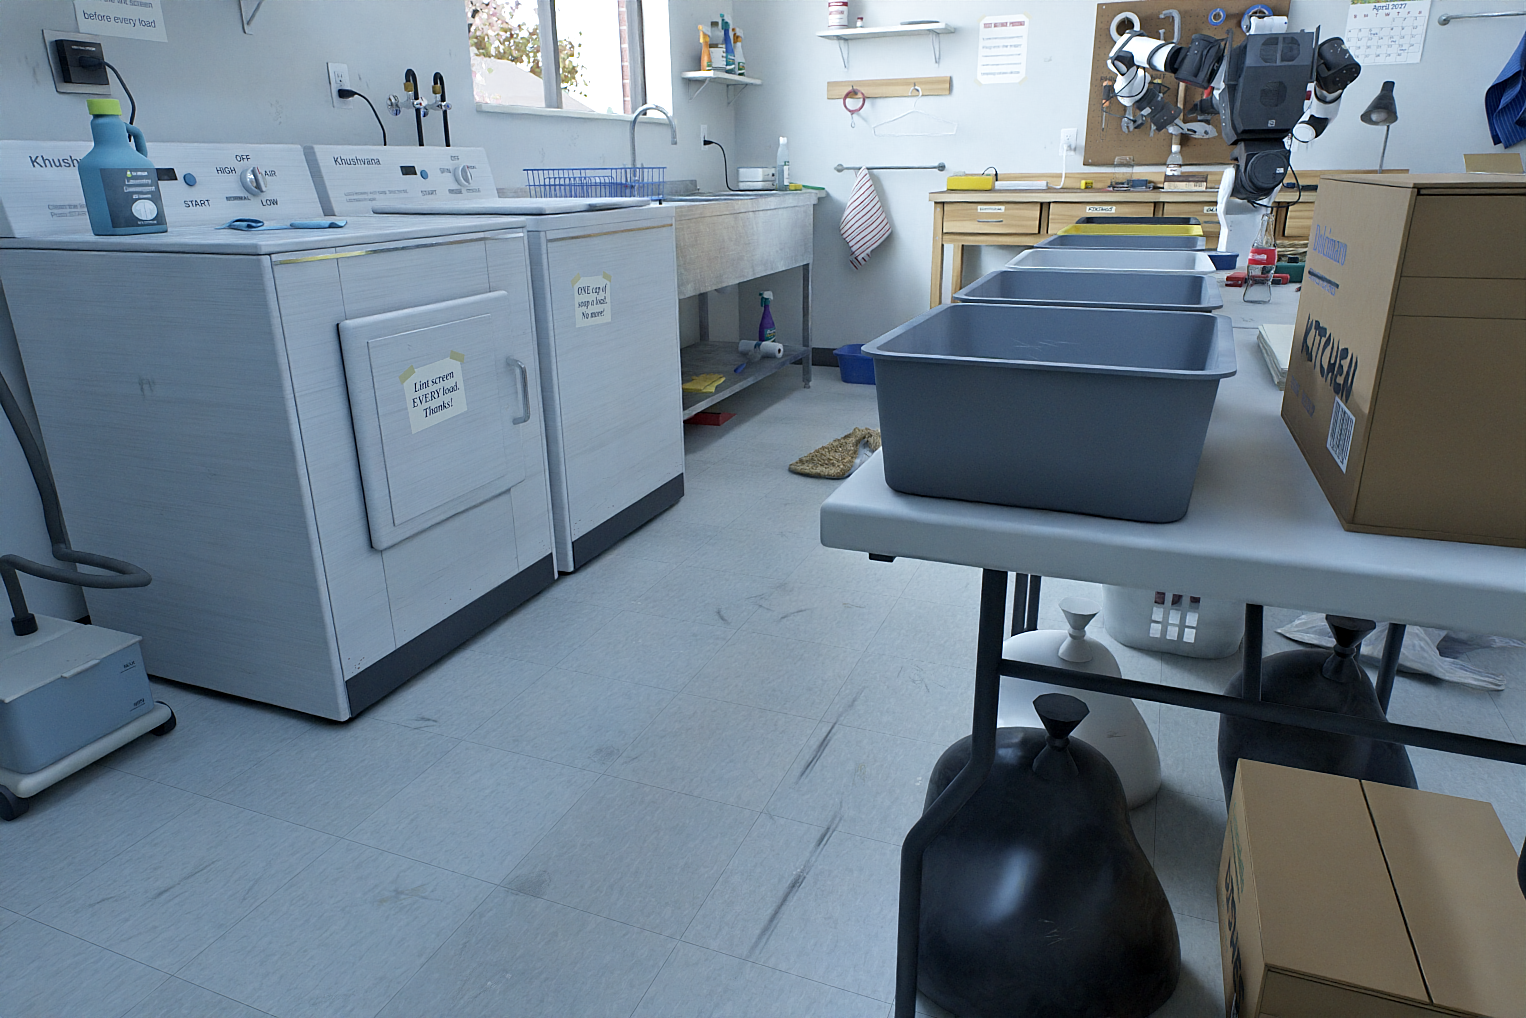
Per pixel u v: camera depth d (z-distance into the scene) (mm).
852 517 854
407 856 1540
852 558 2676
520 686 2040
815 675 2067
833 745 1817
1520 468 723
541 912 1420
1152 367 1042
